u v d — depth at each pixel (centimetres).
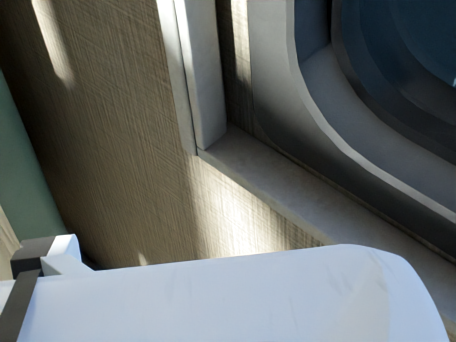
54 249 18.8
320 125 50.7
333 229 52.8
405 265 13.6
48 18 76.0
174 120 69.0
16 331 11.5
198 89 53.8
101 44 70.5
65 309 13.5
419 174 48.7
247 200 68.0
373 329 11.0
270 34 48.4
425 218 48.3
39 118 98.8
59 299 13.9
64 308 13.6
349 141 50.4
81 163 97.5
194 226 81.7
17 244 92.2
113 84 74.2
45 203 93.0
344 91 51.5
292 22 46.5
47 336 12.6
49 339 12.5
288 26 46.7
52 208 94.9
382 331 10.7
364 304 12.2
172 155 74.3
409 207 48.9
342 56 50.6
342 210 53.9
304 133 52.6
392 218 51.1
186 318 12.8
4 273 84.9
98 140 87.4
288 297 13.2
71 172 103.3
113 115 79.2
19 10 80.4
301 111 51.2
